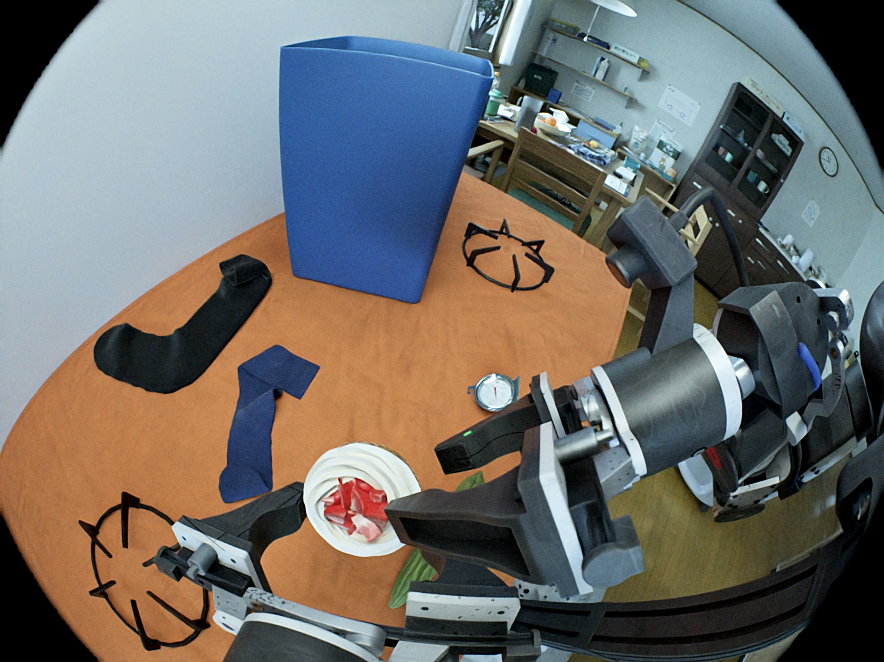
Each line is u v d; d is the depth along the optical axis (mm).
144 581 208
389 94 305
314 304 520
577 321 639
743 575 929
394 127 336
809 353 81
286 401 412
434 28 604
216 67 319
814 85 603
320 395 430
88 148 219
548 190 1738
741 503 178
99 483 254
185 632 190
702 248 2383
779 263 1903
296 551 303
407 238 460
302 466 366
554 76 2474
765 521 1151
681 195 2267
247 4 270
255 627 72
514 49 2006
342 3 391
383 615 279
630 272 125
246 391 402
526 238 783
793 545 1017
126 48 167
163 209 400
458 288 616
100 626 111
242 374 414
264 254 563
